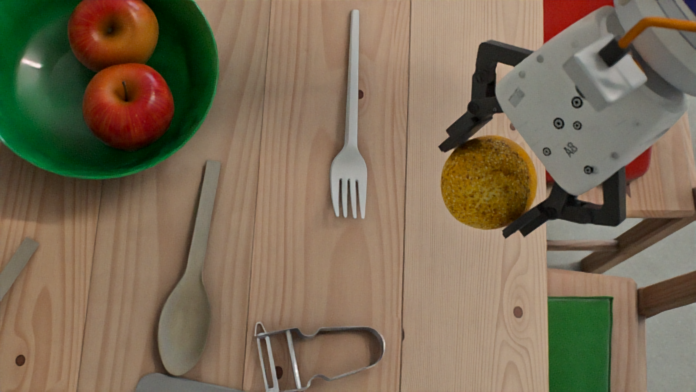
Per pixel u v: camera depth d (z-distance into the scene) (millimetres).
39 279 886
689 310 1775
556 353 1195
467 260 954
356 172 956
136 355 881
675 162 1347
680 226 1429
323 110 974
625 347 1262
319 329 901
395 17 1016
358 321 920
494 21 1032
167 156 863
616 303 1276
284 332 904
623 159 681
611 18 670
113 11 872
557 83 689
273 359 898
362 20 1009
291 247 930
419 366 917
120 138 859
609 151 682
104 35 880
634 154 683
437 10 1025
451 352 926
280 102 970
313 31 997
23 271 886
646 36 620
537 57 697
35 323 875
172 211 922
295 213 940
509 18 1036
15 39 912
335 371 904
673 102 658
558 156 706
